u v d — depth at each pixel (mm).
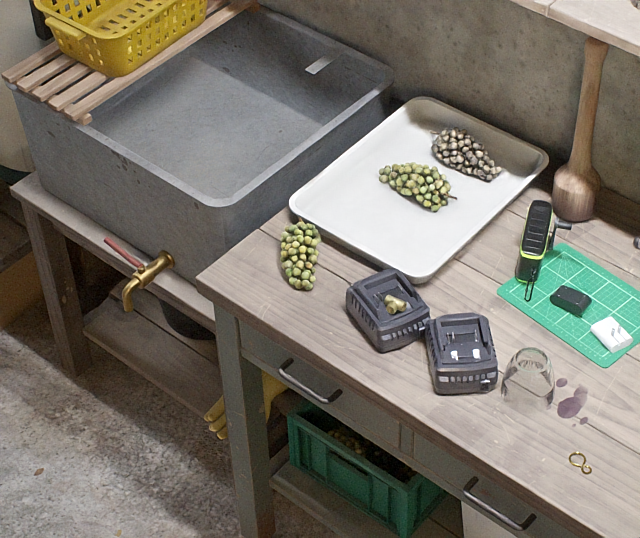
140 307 3186
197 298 2585
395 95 2727
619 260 2322
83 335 3161
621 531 1934
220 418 2929
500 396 2116
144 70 2601
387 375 2153
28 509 2956
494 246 2355
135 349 3092
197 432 3095
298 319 2244
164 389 3021
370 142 2516
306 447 2700
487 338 2099
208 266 2516
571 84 2386
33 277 3341
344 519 2677
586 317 2226
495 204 2425
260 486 2739
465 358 2096
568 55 2352
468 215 2407
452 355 2097
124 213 2623
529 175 2426
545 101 2453
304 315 2250
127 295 2553
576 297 2221
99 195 2651
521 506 2085
